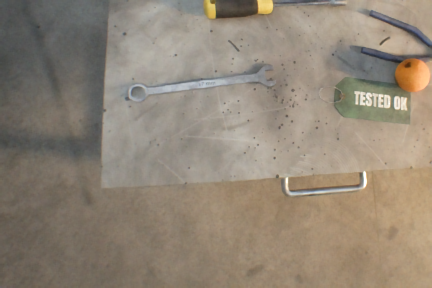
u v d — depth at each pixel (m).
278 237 1.367
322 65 0.616
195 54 0.573
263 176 0.555
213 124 0.555
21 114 1.265
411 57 0.657
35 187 1.225
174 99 0.551
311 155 0.578
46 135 1.268
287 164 0.566
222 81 0.567
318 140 0.586
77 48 1.357
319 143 0.585
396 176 1.521
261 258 1.337
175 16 0.580
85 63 1.352
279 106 0.584
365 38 0.645
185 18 0.582
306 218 1.404
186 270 1.273
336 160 0.585
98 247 1.227
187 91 0.558
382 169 0.598
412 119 0.630
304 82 0.602
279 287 1.327
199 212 1.326
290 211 1.397
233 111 0.566
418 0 0.687
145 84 0.547
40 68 1.312
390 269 1.430
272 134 0.572
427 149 0.624
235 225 1.343
